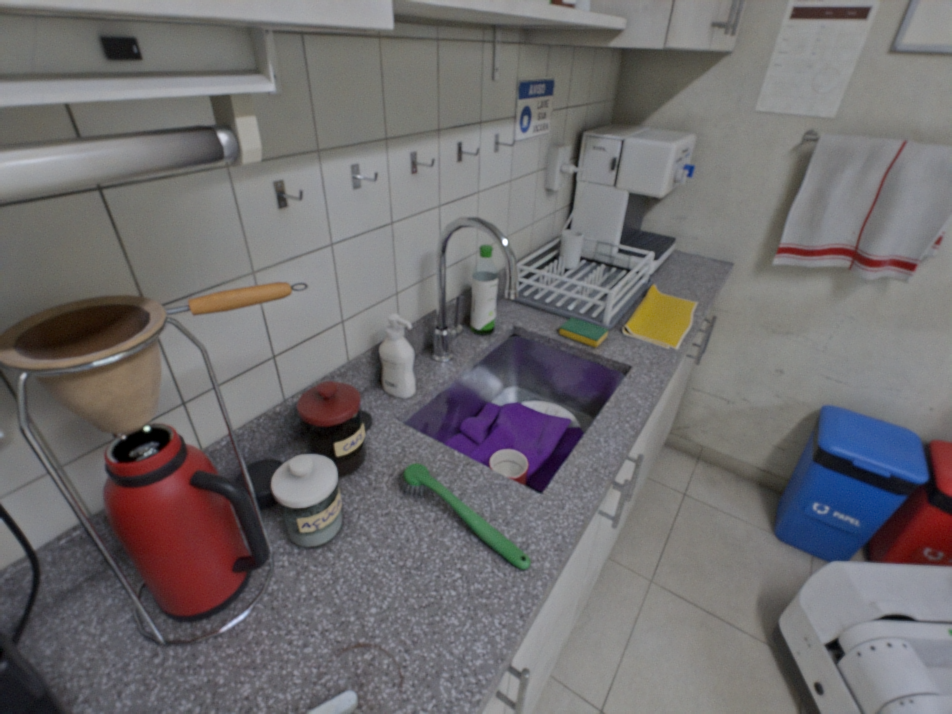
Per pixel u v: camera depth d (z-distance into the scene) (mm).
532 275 1511
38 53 238
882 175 1303
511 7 636
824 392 1691
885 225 1320
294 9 299
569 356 1192
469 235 1158
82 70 254
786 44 1345
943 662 1157
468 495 773
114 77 262
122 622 589
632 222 1613
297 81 666
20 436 531
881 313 1497
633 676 1354
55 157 260
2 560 556
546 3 774
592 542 1075
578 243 1467
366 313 941
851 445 1473
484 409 1225
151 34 273
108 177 284
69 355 457
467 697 534
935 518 1408
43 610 598
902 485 1414
